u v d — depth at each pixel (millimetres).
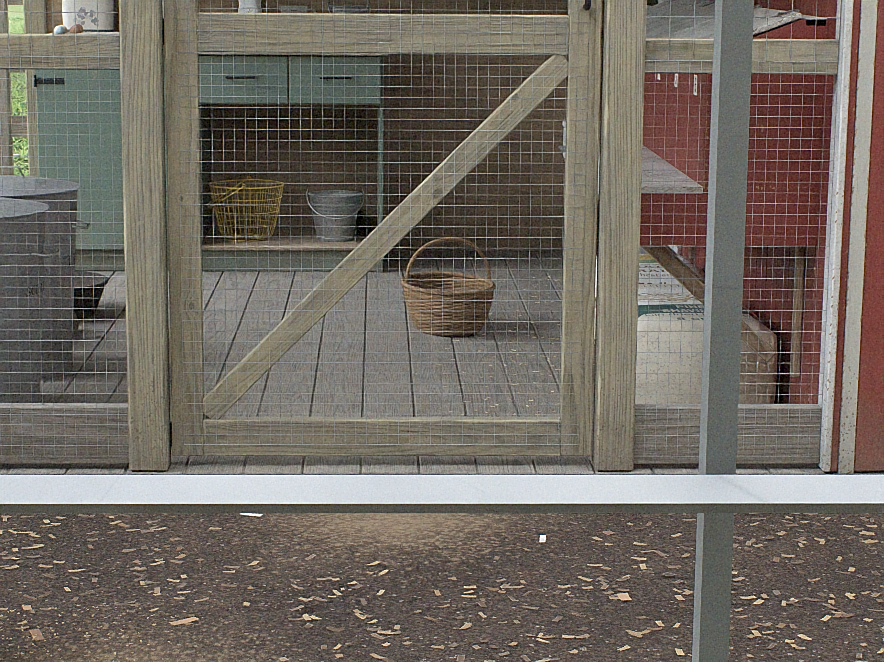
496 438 4614
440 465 4633
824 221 4654
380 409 5202
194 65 4423
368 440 4605
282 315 6562
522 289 7117
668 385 5034
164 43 4446
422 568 3864
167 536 4063
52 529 4106
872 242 4495
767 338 5022
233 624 3530
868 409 4572
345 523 4167
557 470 4598
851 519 4228
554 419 4616
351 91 7312
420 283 6483
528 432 4613
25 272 5023
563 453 4626
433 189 4498
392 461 4665
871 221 4486
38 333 5136
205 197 7685
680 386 5036
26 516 4192
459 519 4204
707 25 5133
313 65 7289
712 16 5339
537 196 8015
